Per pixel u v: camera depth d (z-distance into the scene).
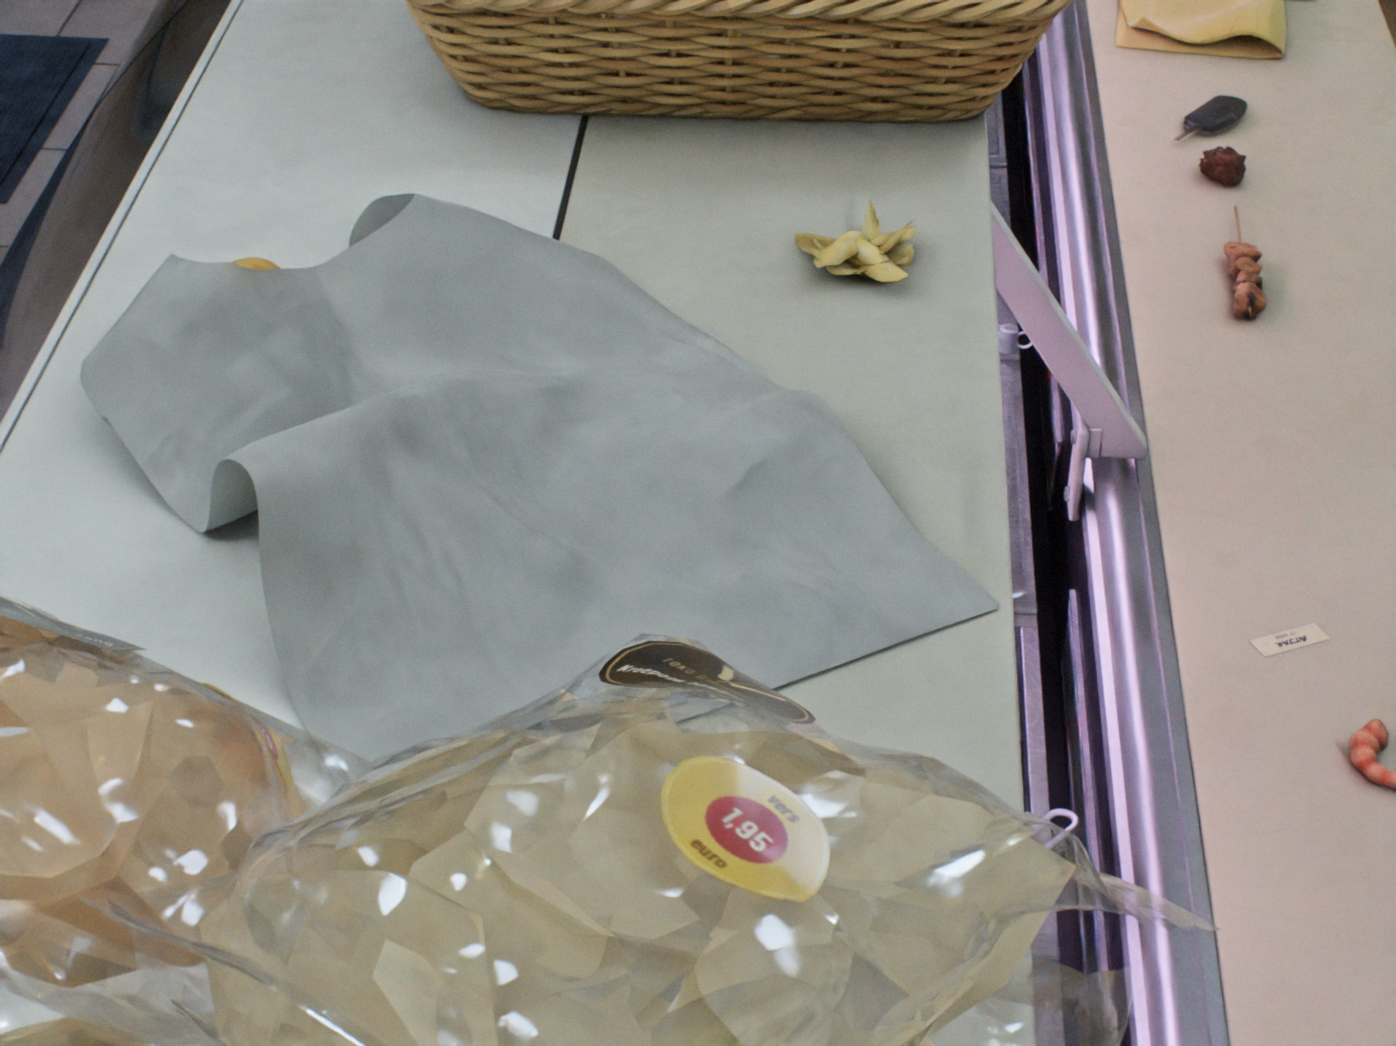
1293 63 2.377
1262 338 1.959
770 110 1.403
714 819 0.402
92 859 0.427
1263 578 1.700
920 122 1.411
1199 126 2.243
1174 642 1.642
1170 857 1.481
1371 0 2.504
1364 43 2.418
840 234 1.302
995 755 0.966
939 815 0.427
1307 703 1.591
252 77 1.441
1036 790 1.645
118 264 1.261
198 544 1.067
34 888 0.426
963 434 1.150
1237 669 1.618
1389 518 1.761
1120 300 2.000
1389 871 1.465
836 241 1.272
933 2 1.332
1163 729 1.577
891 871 0.414
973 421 1.159
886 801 0.424
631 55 1.364
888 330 1.224
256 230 1.293
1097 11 2.465
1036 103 2.499
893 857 0.415
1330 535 1.743
